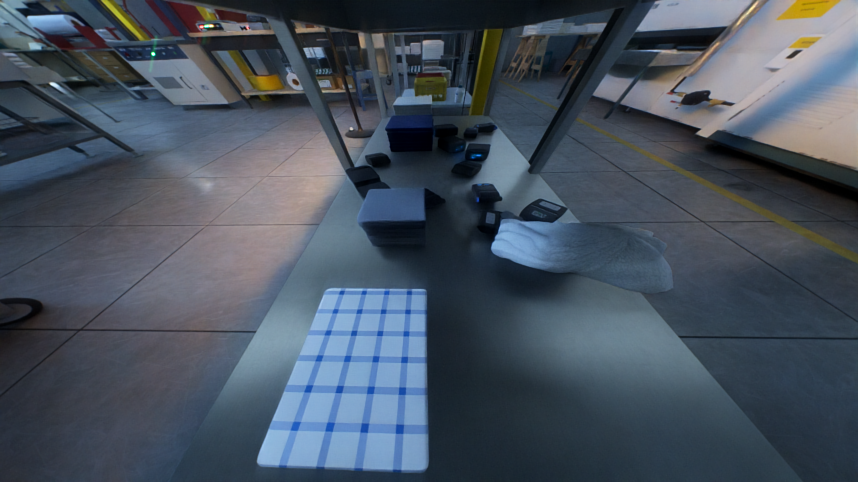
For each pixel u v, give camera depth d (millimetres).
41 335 587
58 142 1287
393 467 172
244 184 1217
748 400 443
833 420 416
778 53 1180
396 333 252
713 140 1314
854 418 418
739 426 280
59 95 4262
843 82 894
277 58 3191
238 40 2148
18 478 388
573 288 441
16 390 491
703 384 314
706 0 1481
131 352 547
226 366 517
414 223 433
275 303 433
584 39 4047
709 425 281
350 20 791
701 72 1511
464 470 257
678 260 722
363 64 2734
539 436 278
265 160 1472
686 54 1513
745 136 1170
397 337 248
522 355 350
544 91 3146
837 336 530
